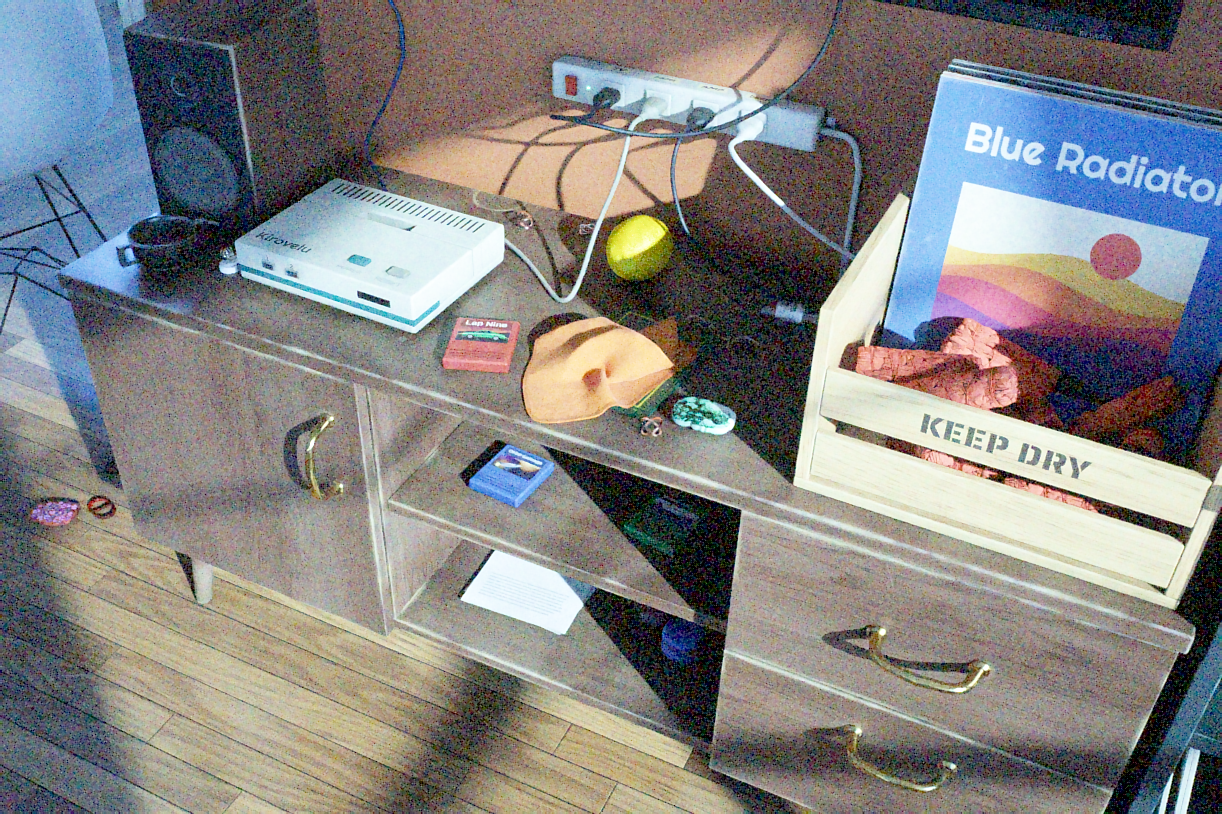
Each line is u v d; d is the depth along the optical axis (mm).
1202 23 1153
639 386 1256
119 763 1556
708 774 1568
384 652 1720
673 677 1481
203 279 1417
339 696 1655
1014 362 1143
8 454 2050
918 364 1066
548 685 1479
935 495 1074
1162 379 1129
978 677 1113
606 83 1434
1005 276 1175
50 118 1871
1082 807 1167
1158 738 1105
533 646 1516
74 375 2238
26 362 2267
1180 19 1160
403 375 1272
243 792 1527
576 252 1489
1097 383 1176
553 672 1483
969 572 1066
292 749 1582
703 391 1262
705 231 1532
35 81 1808
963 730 1181
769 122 1374
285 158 1496
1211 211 1071
